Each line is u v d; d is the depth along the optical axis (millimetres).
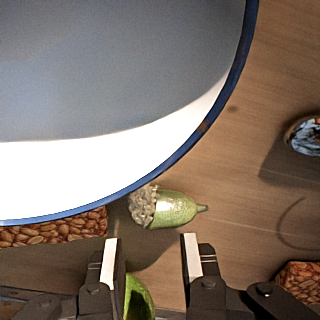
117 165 187
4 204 199
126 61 185
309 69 212
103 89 193
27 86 202
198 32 157
